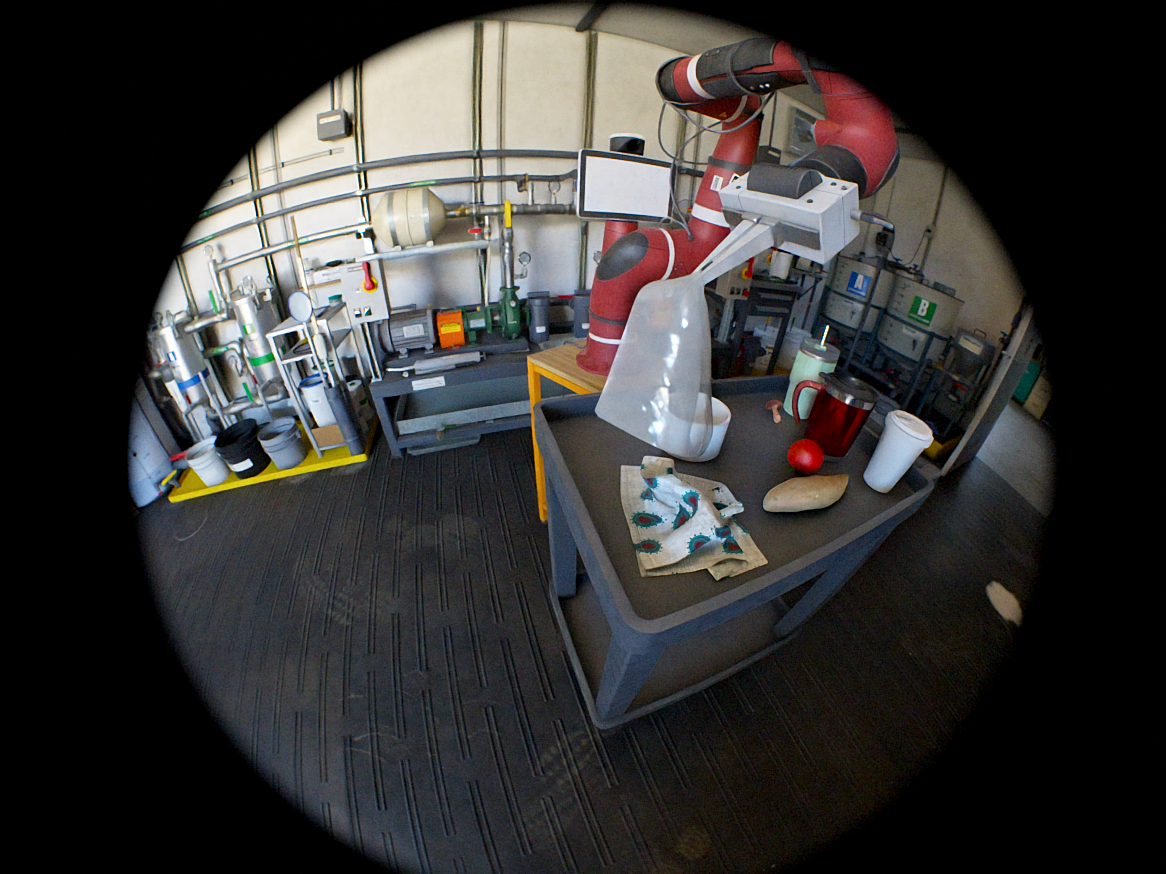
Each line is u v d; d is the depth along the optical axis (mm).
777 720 841
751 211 307
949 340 2051
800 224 266
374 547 1298
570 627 938
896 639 1006
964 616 1024
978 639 918
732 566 412
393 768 681
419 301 1928
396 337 1566
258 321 1293
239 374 1492
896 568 1280
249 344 1321
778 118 1718
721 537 436
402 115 1200
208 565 1058
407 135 1287
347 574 1179
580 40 1166
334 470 1654
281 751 615
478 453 1829
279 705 728
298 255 1084
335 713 766
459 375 1631
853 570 641
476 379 1677
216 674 720
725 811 640
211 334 1420
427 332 1613
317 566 1183
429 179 1497
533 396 1075
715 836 585
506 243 1546
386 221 1190
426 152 1390
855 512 493
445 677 932
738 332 2068
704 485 532
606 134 1618
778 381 803
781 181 257
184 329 1116
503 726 834
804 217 254
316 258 1508
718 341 2149
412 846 514
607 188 653
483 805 645
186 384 1225
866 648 999
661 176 672
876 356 2843
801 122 1824
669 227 2116
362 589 1138
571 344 1089
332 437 1685
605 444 608
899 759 650
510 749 782
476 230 1439
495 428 1895
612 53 1259
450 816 605
